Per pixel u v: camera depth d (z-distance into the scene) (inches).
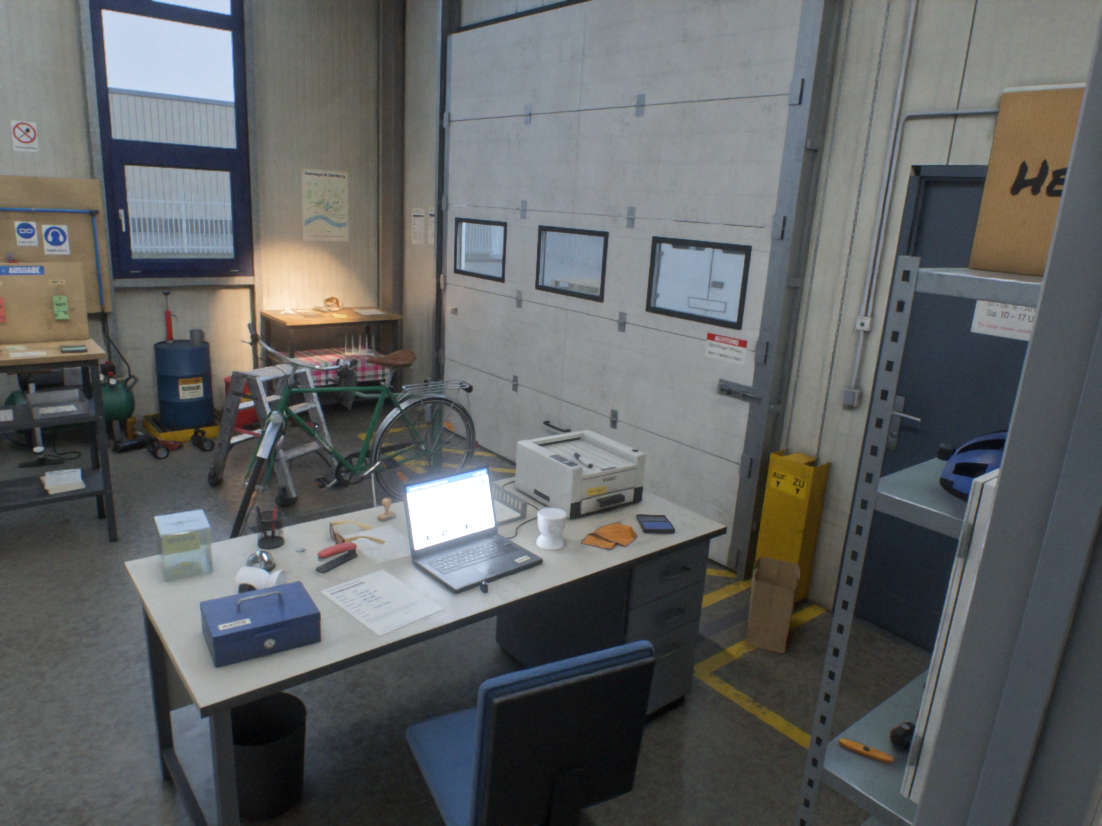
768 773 101.46
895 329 48.67
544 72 184.53
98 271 209.66
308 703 109.81
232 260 235.85
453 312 230.92
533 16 185.01
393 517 102.79
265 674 68.05
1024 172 49.33
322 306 263.07
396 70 240.00
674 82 153.92
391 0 234.96
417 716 108.59
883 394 49.85
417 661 121.54
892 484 52.64
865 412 134.29
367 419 250.14
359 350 253.69
